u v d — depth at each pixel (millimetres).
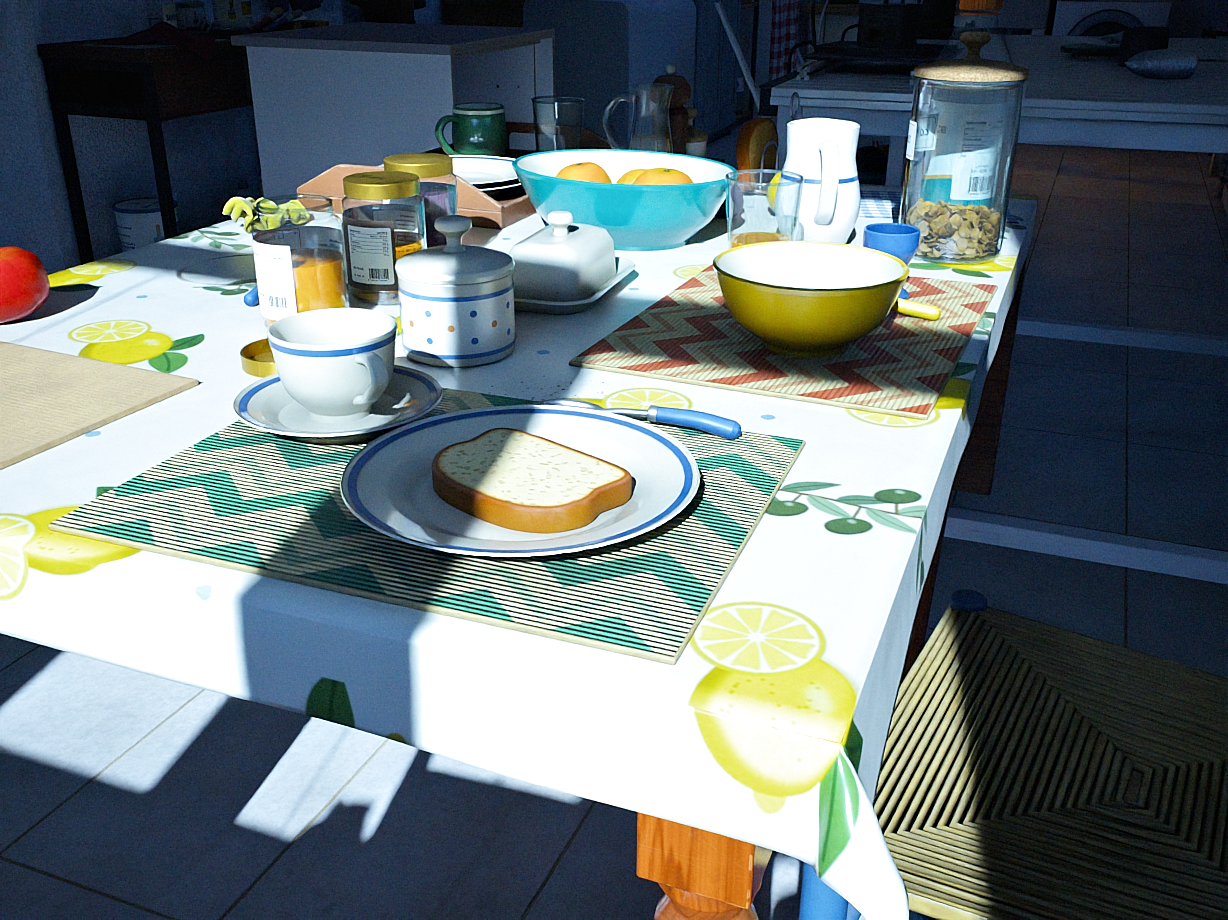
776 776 496
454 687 551
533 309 1031
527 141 3310
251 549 624
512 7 4625
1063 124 1612
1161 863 857
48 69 3008
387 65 2739
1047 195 5384
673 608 570
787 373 881
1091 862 858
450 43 2695
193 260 1204
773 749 494
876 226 1071
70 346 948
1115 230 4730
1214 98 1596
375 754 1680
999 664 1087
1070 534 1833
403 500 655
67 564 627
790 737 489
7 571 647
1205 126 1552
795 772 492
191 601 600
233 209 1310
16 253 998
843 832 475
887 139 4145
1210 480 2539
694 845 608
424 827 1539
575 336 977
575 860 1484
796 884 1448
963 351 934
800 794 493
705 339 956
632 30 4037
